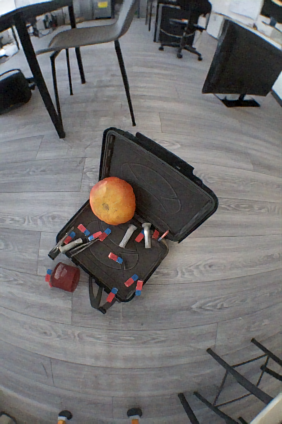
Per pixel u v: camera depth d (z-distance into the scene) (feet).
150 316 1.857
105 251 2.065
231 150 2.711
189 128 2.841
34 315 1.805
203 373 1.514
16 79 2.460
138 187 1.900
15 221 2.229
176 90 3.300
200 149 2.675
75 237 2.124
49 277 1.963
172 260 2.089
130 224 2.074
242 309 1.828
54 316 1.822
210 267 2.051
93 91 3.230
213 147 2.707
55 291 1.936
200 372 1.526
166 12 3.286
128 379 1.531
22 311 1.808
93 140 2.699
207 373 1.506
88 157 2.580
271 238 2.165
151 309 1.887
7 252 2.073
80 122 2.859
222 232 2.207
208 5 1.701
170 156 1.306
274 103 3.747
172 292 1.956
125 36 5.260
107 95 3.159
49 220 2.243
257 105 3.386
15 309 1.807
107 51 4.292
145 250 2.082
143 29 6.172
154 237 2.085
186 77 3.605
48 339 1.701
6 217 2.247
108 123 2.838
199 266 2.059
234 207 2.334
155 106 3.033
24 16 0.614
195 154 2.634
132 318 1.849
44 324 1.773
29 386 1.337
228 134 2.855
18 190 2.396
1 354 1.499
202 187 1.295
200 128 2.858
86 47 4.605
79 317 1.837
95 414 1.227
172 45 4.120
